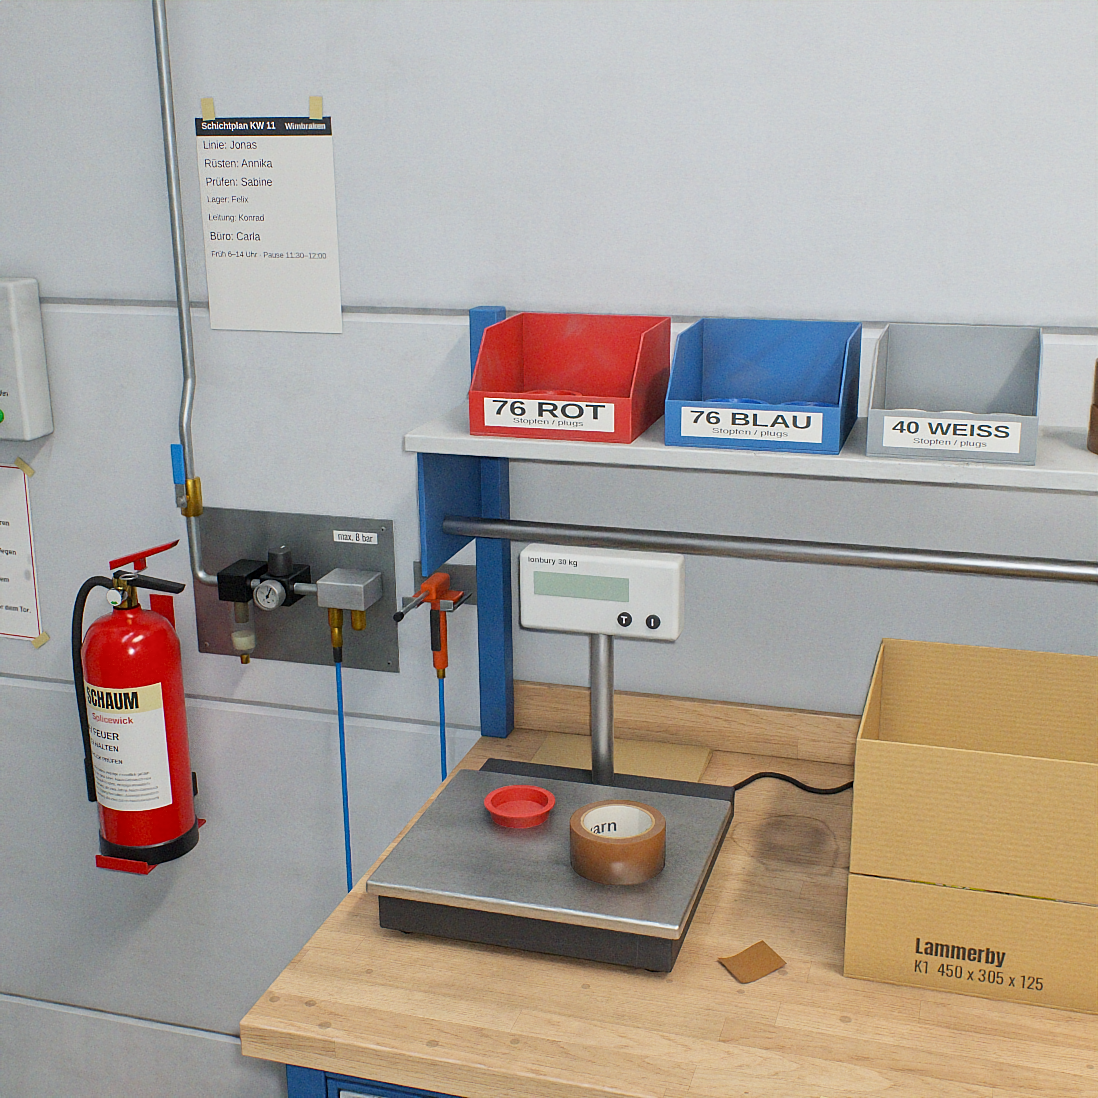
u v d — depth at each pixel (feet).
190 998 8.355
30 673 8.037
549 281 6.573
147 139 6.947
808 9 5.944
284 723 7.646
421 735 7.426
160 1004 8.433
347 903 5.615
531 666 7.137
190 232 7.017
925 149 5.963
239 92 6.748
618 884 5.228
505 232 6.569
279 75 6.670
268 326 7.031
